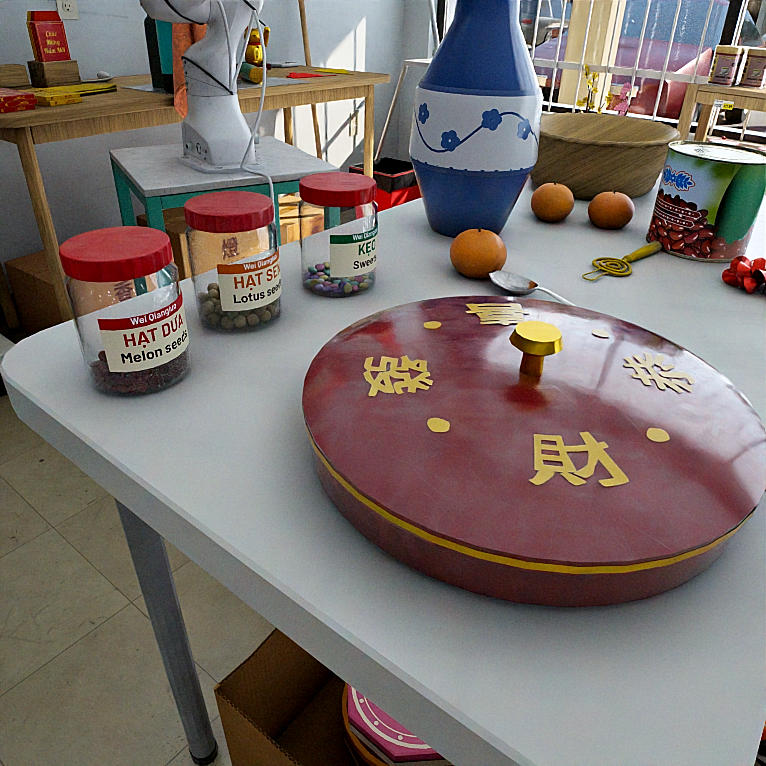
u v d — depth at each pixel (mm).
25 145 1442
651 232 824
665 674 287
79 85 1767
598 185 985
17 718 949
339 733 947
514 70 700
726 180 721
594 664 291
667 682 283
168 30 1621
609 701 275
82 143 2099
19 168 1963
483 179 744
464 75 697
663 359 432
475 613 315
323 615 312
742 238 765
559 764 251
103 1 1979
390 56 3195
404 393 384
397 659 291
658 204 803
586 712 270
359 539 357
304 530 361
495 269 682
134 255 425
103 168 2192
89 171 2155
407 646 297
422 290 667
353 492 331
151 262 433
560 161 980
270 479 398
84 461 448
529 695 277
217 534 356
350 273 628
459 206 778
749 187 725
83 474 1455
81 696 987
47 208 1539
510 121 712
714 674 287
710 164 721
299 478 400
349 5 2842
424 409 370
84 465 452
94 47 2012
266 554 344
